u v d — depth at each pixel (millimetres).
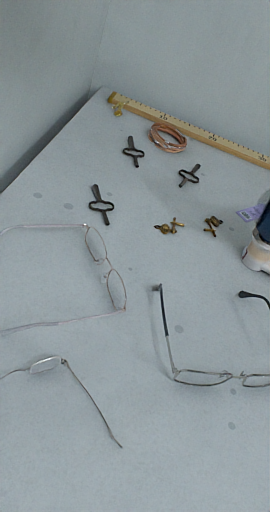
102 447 408
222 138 852
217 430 451
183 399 464
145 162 744
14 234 553
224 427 456
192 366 494
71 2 629
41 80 642
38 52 592
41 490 370
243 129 875
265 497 419
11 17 485
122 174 703
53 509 363
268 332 561
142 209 657
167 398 459
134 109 839
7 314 473
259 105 839
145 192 688
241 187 774
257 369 517
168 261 598
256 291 606
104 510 373
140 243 606
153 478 402
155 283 563
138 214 647
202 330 533
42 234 566
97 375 454
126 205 653
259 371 516
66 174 662
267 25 754
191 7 770
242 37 776
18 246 541
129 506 381
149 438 426
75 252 561
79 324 490
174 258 605
